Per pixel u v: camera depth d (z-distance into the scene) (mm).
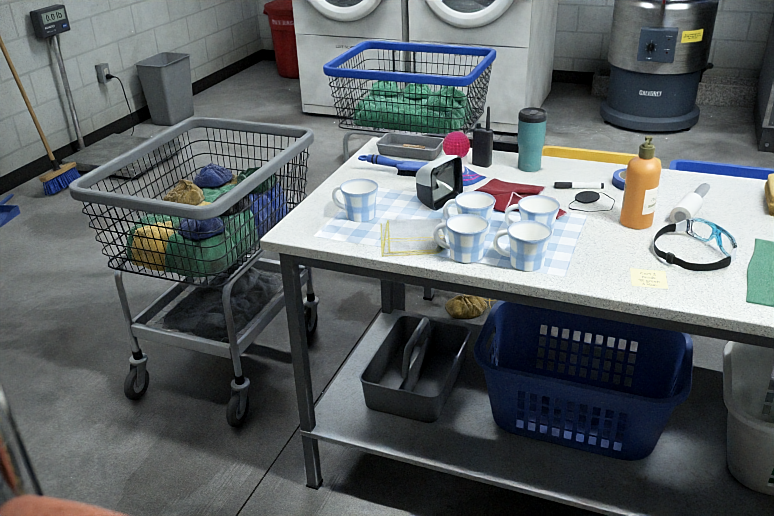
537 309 2272
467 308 3090
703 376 2342
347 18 4858
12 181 4400
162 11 5427
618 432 1977
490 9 4494
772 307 1513
